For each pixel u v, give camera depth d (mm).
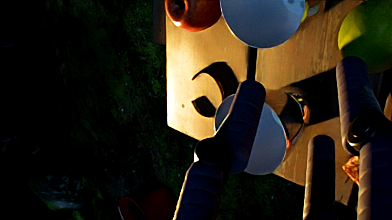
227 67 410
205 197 110
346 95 119
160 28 951
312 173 151
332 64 317
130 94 1923
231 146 127
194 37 433
